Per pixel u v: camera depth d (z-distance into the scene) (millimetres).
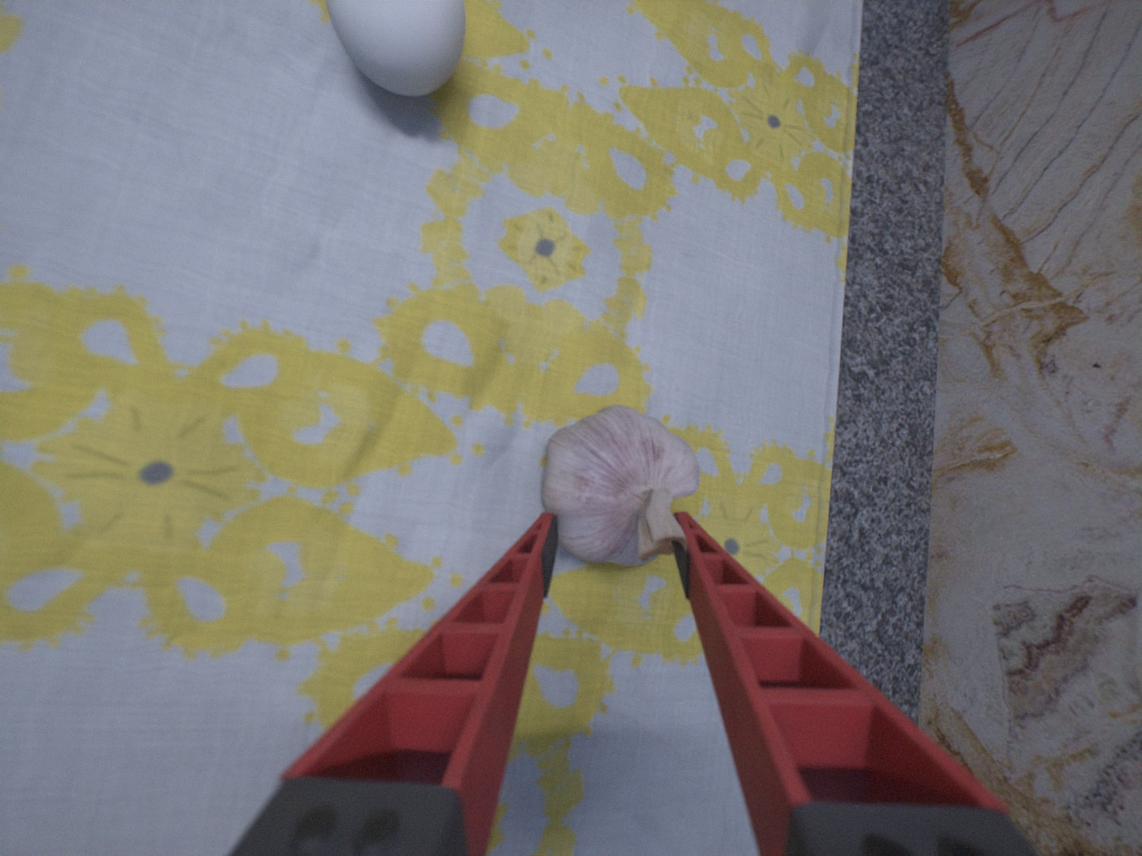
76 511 128
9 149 127
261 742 140
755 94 231
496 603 104
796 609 219
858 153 258
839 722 67
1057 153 234
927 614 252
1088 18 230
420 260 166
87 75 135
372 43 136
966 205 271
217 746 136
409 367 163
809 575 223
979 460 242
